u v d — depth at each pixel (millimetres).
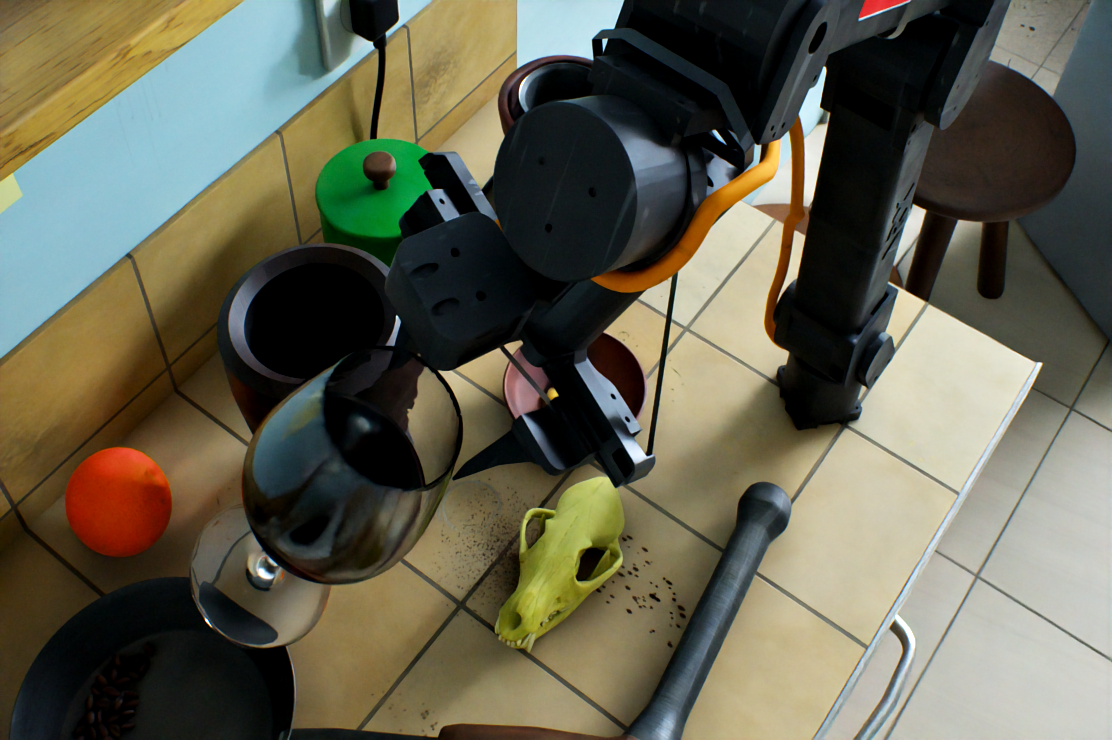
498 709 872
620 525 922
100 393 942
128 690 872
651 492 975
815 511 968
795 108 508
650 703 845
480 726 787
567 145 457
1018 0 2479
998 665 1674
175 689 873
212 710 865
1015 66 2366
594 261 461
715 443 1002
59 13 546
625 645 901
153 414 1007
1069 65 1898
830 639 907
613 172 449
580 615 914
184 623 895
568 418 568
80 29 540
